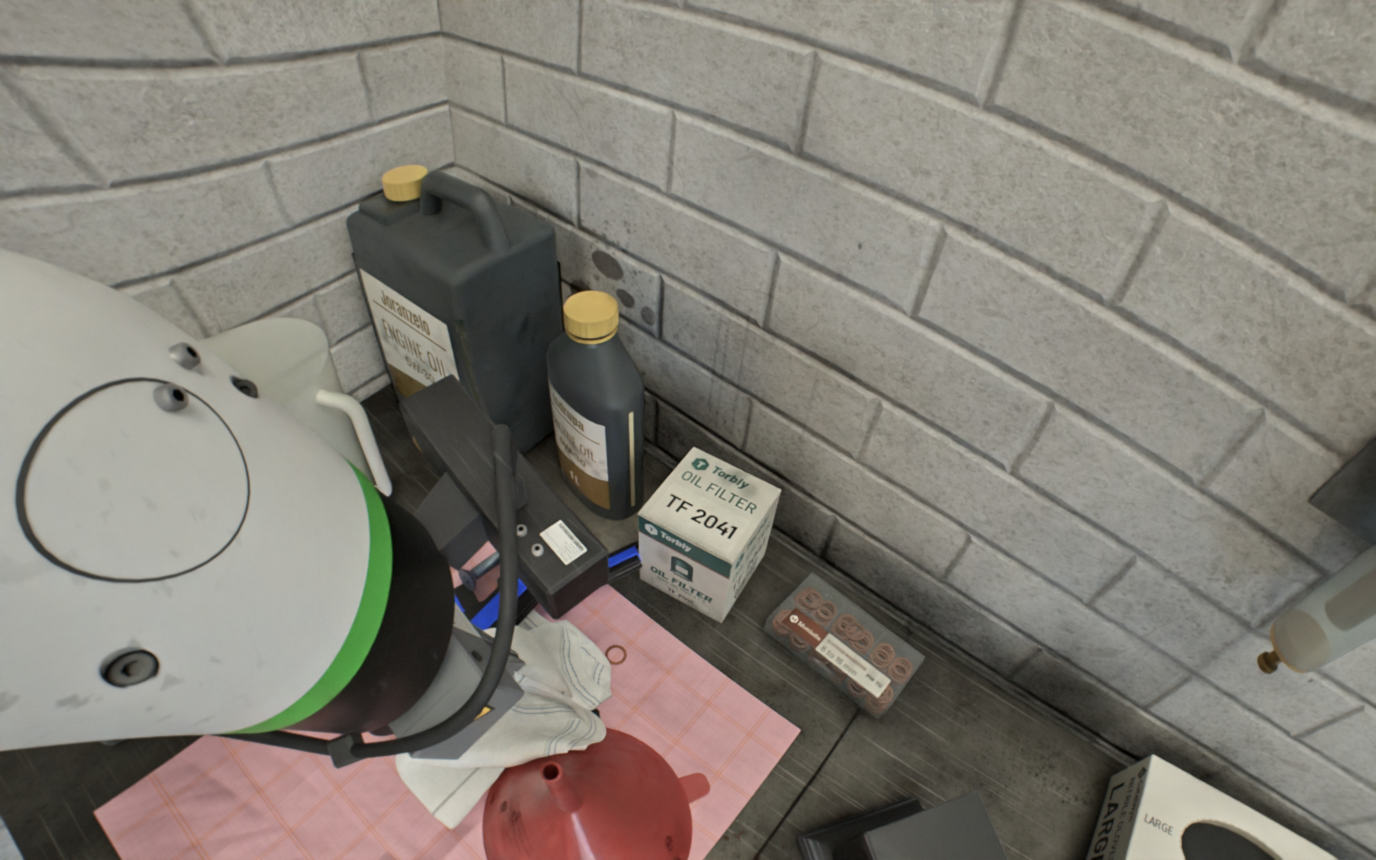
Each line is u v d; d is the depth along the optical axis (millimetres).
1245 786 475
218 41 384
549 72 473
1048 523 455
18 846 342
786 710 531
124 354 97
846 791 491
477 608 508
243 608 123
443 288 462
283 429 145
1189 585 407
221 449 116
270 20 401
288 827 372
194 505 107
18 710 95
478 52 505
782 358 516
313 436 167
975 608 554
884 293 426
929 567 558
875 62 333
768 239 455
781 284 473
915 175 364
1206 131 257
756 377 547
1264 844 433
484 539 250
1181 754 502
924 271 399
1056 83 286
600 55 435
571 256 599
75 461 87
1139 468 385
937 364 434
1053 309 362
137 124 373
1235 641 406
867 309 442
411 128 554
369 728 203
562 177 540
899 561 577
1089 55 268
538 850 360
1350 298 255
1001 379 412
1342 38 207
